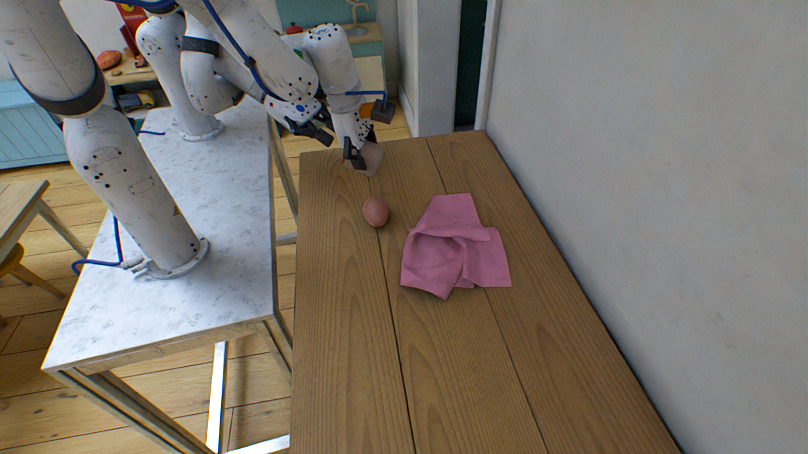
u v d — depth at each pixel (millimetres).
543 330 695
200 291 743
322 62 684
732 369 470
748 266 431
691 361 532
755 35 389
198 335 689
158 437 909
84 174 590
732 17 409
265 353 1523
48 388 1459
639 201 587
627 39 562
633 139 580
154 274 765
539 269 793
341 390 634
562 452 558
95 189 622
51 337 1615
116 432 1337
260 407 1377
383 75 2545
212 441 1177
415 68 2153
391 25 2661
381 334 703
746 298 439
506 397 615
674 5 476
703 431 529
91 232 2059
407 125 2693
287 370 850
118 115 649
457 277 774
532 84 869
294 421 603
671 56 492
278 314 748
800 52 353
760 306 424
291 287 1746
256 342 1558
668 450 554
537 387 624
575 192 759
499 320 713
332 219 924
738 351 459
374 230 892
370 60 2460
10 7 454
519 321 710
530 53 857
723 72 427
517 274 786
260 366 1486
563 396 613
